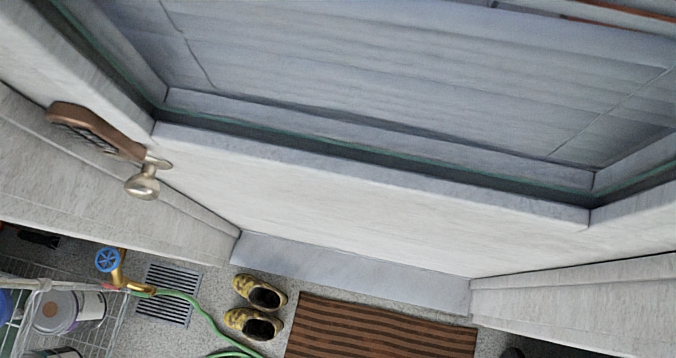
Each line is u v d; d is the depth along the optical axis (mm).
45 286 1033
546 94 392
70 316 1266
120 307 1532
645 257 607
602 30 314
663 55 304
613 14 286
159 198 911
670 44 306
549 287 929
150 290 1169
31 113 521
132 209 836
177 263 1572
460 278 1548
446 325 1504
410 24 329
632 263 635
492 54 343
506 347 1490
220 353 1477
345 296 1540
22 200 580
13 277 1023
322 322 1510
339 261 1566
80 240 1595
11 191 532
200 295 1543
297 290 1546
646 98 365
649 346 599
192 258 1262
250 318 1301
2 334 1351
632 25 294
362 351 1484
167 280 1555
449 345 1487
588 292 766
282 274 1560
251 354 1478
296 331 1503
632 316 624
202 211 1166
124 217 814
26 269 1567
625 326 635
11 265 1571
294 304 1534
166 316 1520
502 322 1217
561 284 857
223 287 1550
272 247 1581
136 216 857
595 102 388
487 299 1336
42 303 1279
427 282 1545
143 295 1141
